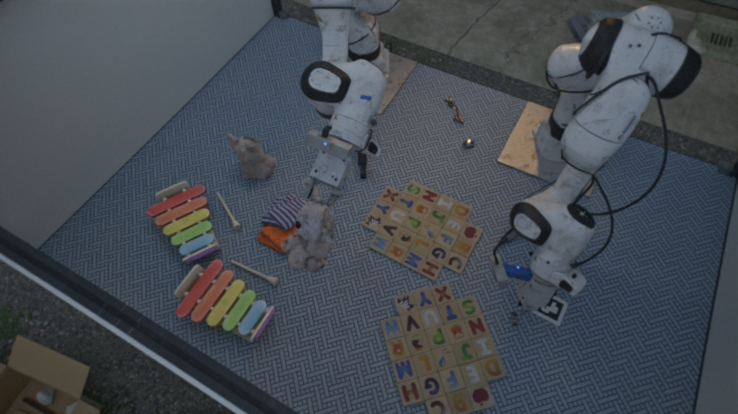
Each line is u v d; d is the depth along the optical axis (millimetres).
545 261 1049
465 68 2866
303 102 1658
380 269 1311
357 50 1551
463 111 1611
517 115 1594
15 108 1160
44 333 2076
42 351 1813
